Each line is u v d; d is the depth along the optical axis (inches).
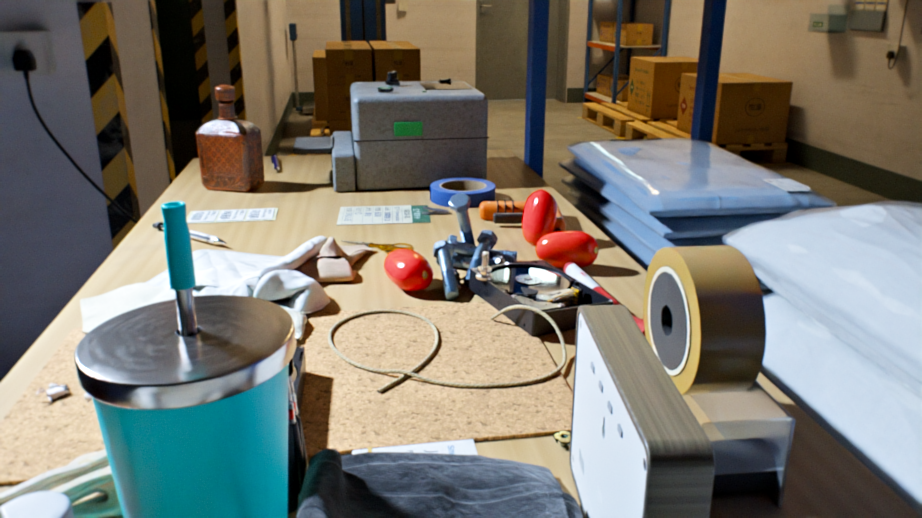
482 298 33.69
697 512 14.05
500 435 23.38
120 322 14.66
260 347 13.66
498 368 27.57
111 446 13.43
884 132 170.20
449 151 52.56
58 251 66.32
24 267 66.25
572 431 21.49
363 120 50.90
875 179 173.55
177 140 149.48
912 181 162.30
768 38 214.18
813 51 194.22
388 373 27.16
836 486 21.23
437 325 31.12
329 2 289.70
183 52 179.46
